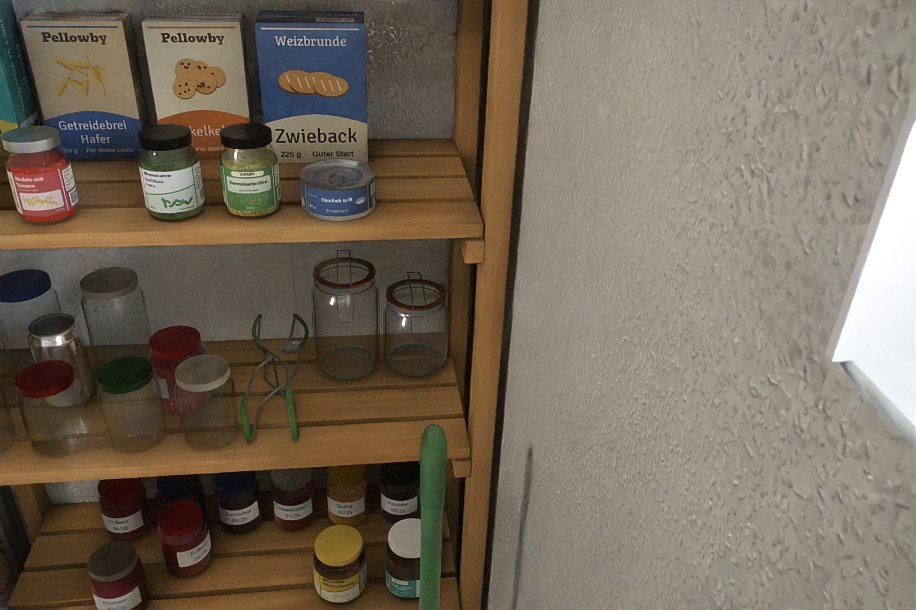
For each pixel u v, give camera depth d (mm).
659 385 490
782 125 340
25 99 968
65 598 1209
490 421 1016
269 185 852
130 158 1012
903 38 264
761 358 365
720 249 402
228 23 941
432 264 1233
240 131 838
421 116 1107
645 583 527
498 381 985
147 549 1295
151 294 1200
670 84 457
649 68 488
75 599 1208
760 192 361
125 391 968
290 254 1194
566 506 725
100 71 949
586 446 654
